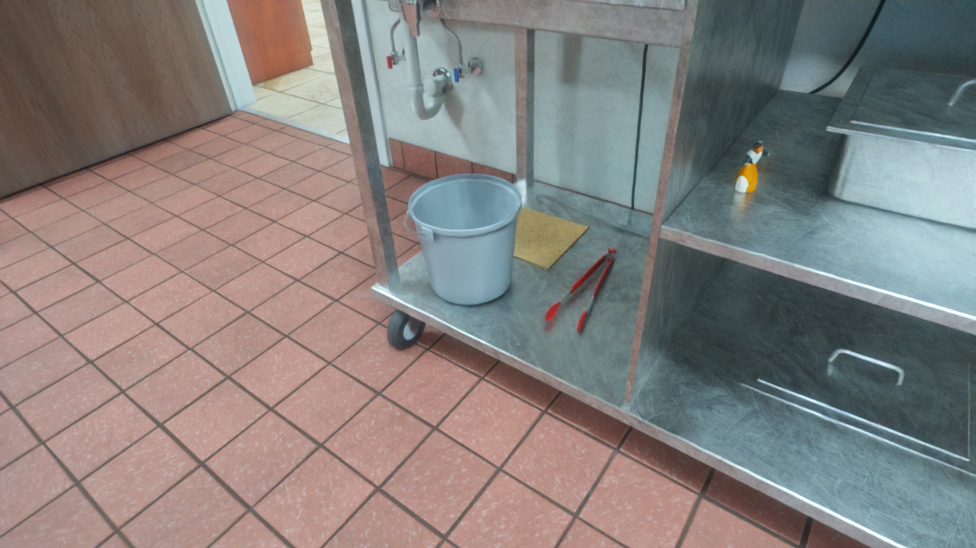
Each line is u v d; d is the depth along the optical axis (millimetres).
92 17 2019
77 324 1410
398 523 944
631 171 1462
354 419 1126
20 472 1066
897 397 896
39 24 1908
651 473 997
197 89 2397
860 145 673
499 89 1585
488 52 1544
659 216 695
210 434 1115
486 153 1741
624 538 906
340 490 999
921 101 705
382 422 1116
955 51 964
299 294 1464
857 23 1024
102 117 2146
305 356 1277
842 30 1043
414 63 1557
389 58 1660
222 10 2418
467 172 1824
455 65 1638
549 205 1448
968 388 904
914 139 629
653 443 1046
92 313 1443
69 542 948
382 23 1728
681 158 678
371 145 1007
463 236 1014
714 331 1045
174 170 2116
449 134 1796
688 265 919
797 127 916
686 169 713
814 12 1054
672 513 936
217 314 1414
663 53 1259
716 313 1085
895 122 658
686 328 1055
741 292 1131
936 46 976
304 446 1079
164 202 1912
